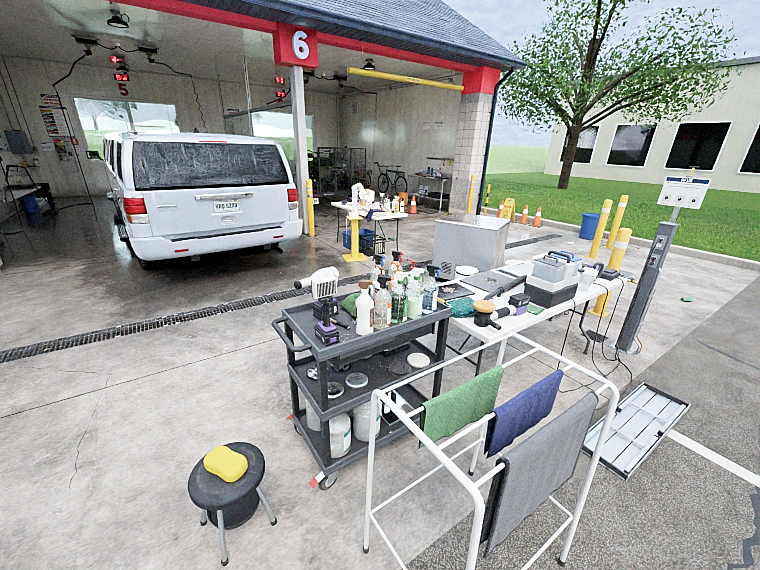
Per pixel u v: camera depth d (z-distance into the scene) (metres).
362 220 8.233
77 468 1.892
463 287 2.544
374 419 1.182
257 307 3.788
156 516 1.664
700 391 2.658
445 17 7.978
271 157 4.357
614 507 1.772
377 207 5.544
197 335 3.211
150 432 2.137
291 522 1.656
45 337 3.108
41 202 8.648
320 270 1.675
